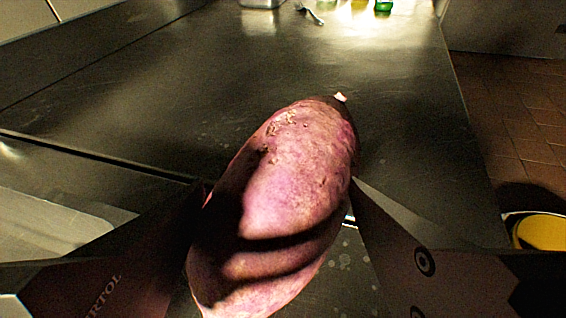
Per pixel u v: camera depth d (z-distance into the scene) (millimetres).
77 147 332
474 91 2012
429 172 285
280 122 137
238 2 770
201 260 107
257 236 103
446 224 239
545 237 938
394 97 397
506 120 1738
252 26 653
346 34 595
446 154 304
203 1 800
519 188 1328
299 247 107
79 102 410
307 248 109
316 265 117
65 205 186
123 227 82
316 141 126
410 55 504
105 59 529
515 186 1338
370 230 105
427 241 75
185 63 505
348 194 132
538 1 2094
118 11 544
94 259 60
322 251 117
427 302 74
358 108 378
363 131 339
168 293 94
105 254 69
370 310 190
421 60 487
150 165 305
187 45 572
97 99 416
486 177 278
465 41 2438
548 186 1331
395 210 93
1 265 51
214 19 702
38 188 199
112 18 535
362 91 412
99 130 356
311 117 137
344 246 226
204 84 442
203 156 313
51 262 55
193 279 109
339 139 134
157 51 552
